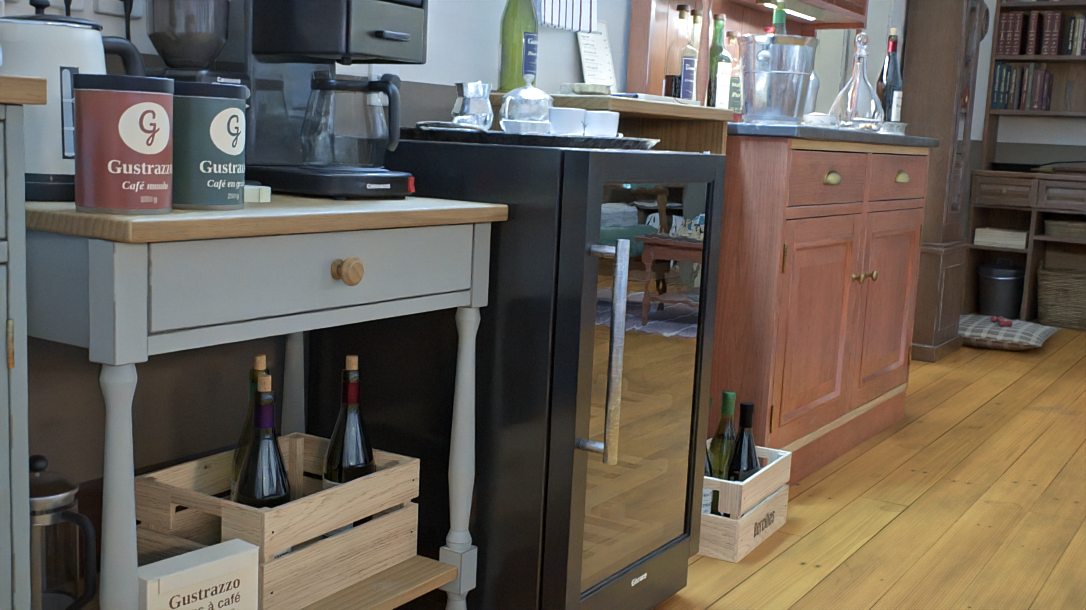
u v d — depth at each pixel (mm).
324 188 1699
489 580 1907
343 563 1743
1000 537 2729
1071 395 4433
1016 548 2657
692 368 2176
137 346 1282
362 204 1640
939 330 5024
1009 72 6376
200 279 1346
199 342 1358
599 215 1779
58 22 1415
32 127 1405
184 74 1614
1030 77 6315
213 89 1378
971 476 3239
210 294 1361
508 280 1831
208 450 1973
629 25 3010
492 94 2428
